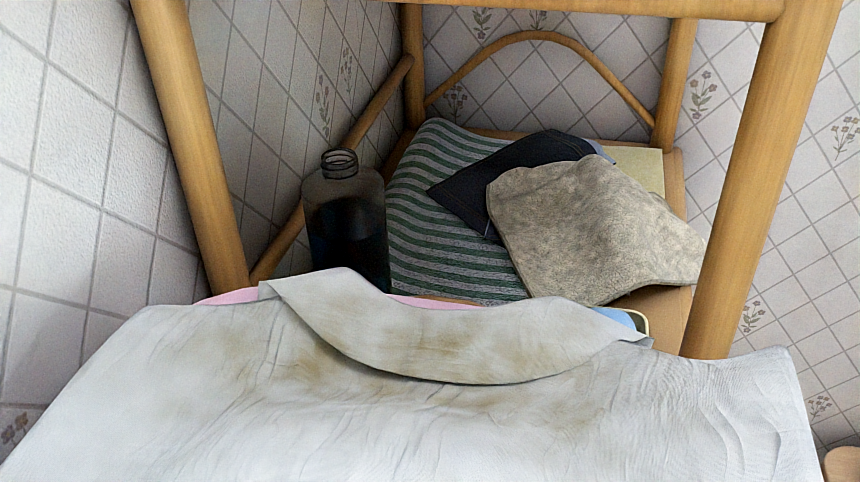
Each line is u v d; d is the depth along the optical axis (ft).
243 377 1.116
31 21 1.054
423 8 2.899
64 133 1.148
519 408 0.990
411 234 2.388
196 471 0.869
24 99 1.059
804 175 2.918
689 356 1.389
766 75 1.037
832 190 2.926
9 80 1.028
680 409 0.876
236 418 0.962
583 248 2.225
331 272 1.251
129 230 1.344
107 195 1.270
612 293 2.100
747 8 0.989
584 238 2.240
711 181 3.037
